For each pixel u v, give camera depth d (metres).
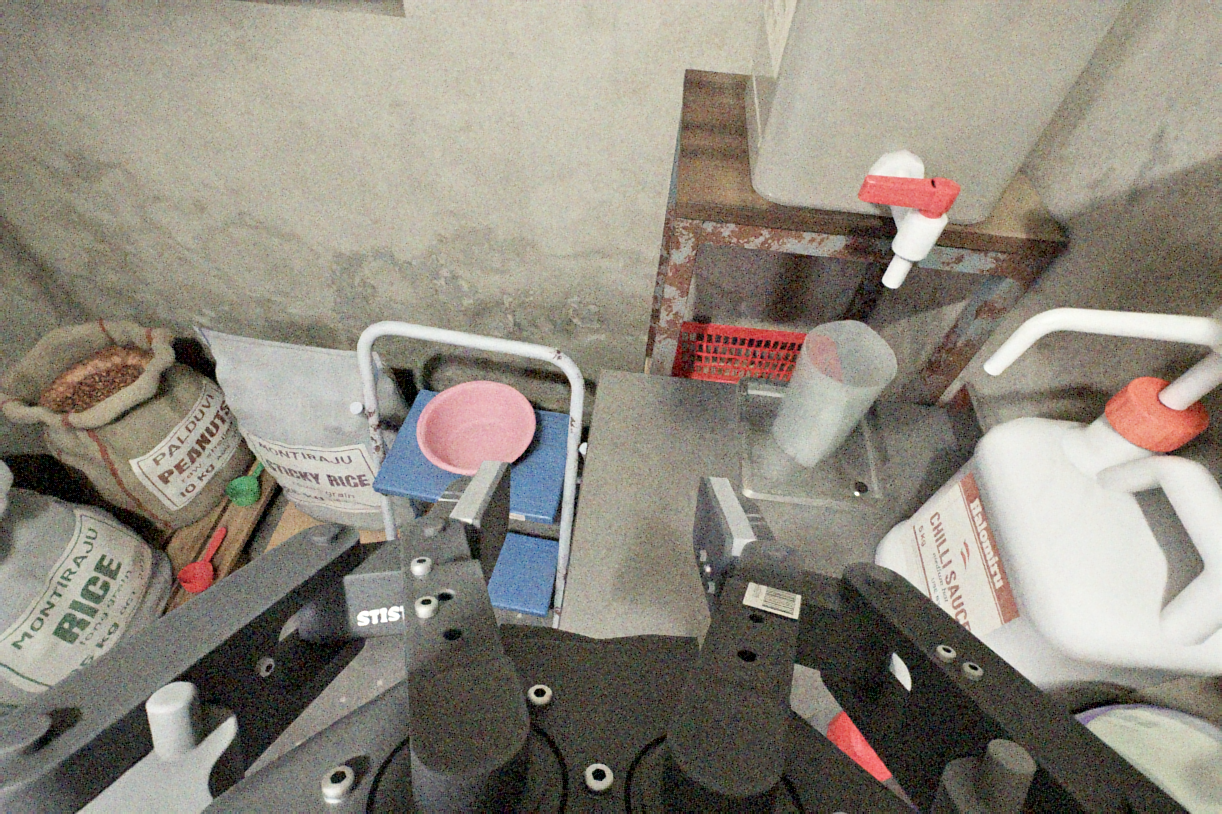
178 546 1.351
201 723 0.072
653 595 0.579
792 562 0.111
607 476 0.662
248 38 0.843
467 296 1.194
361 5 0.819
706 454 0.688
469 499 0.129
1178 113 0.480
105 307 1.346
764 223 0.597
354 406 0.993
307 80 0.881
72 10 0.839
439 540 0.109
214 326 1.357
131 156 1.020
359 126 0.930
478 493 0.132
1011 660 0.405
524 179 0.973
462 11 0.785
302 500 1.391
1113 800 0.065
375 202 1.040
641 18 0.769
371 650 1.307
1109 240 0.536
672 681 0.079
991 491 0.428
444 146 0.942
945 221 0.465
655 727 0.071
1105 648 0.345
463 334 0.887
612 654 0.084
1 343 1.202
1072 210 0.587
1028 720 0.076
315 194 1.041
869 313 1.067
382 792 0.060
